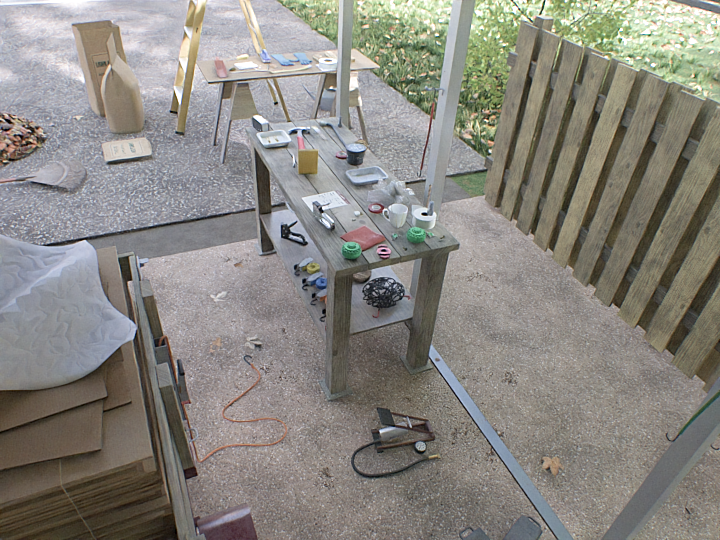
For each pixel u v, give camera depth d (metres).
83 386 1.397
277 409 2.645
